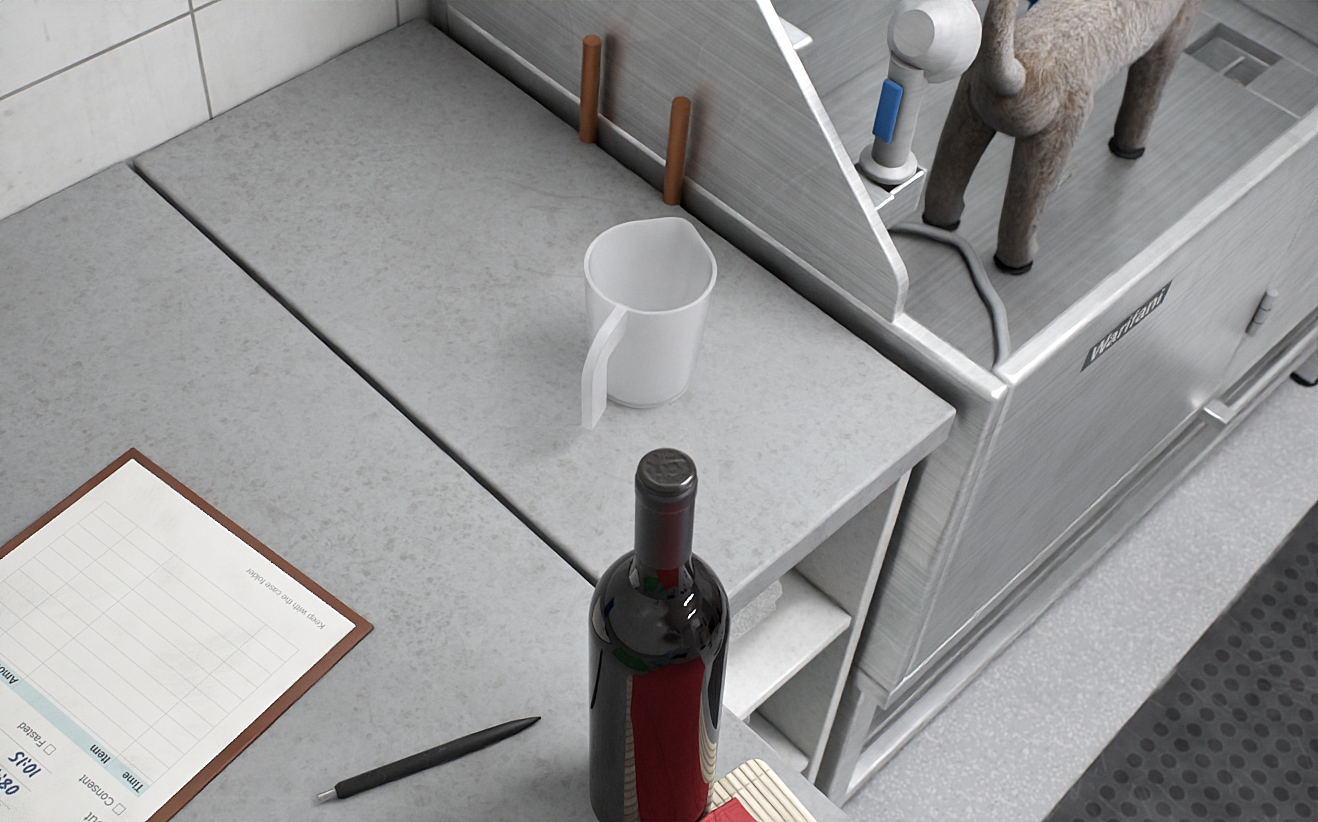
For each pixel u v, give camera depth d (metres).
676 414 1.160
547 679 1.013
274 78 1.368
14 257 1.216
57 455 1.100
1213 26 2.195
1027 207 1.762
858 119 2.016
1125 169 1.988
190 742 0.964
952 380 1.186
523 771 0.971
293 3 1.333
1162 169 1.993
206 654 1.003
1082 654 2.123
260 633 1.015
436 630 1.031
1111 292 1.242
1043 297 1.834
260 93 1.367
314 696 0.994
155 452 1.107
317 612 1.028
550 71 1.360
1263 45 2.175
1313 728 2.068
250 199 1.274
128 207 1.259
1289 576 2.221
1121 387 1.422
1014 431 1.250
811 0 1.875
